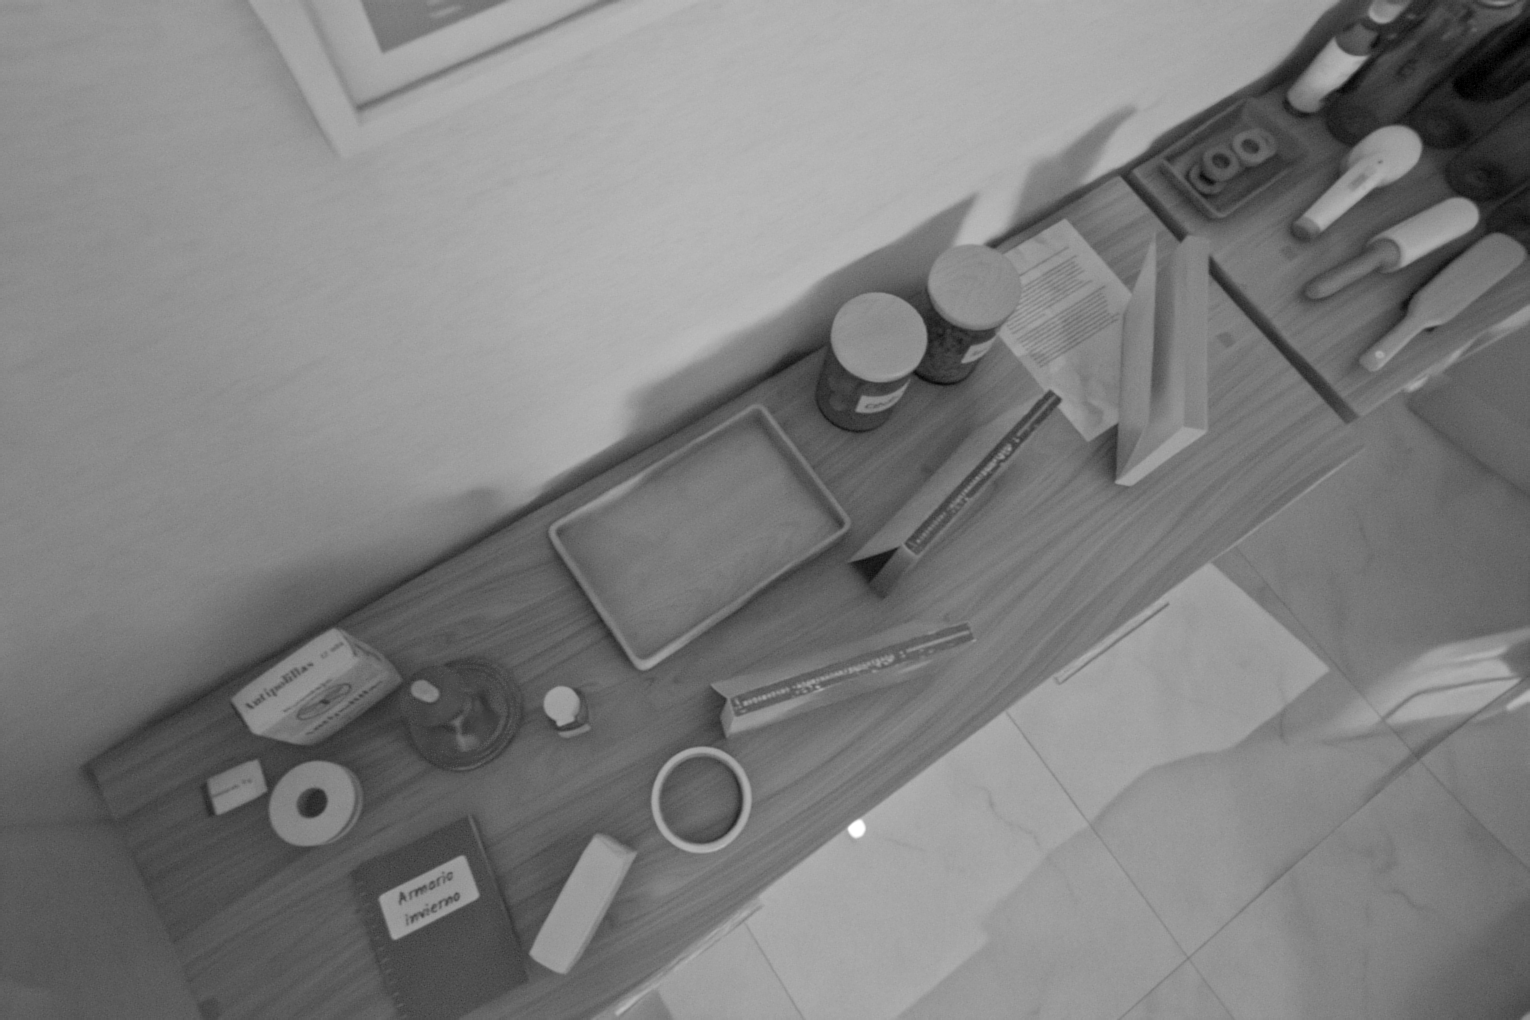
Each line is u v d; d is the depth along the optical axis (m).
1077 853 1.621
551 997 0.769
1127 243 1.076
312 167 0.438
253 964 0.759
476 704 0.806
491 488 0.838
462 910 0.776
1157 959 1.575
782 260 0.799
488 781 0.820
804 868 1.573
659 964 0.784
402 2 0.383
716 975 1.508
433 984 0.756
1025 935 1.569
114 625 0.667
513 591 0.878
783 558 0.907
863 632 0.895
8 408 0.457
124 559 0.608
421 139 0.462
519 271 0.596
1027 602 0.920
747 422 0.950
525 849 0.805
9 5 0.331
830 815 0.836
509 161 0.510
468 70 0.424
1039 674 0.896
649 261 0.675
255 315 0.495
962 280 0.885
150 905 0.961
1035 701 1.704
